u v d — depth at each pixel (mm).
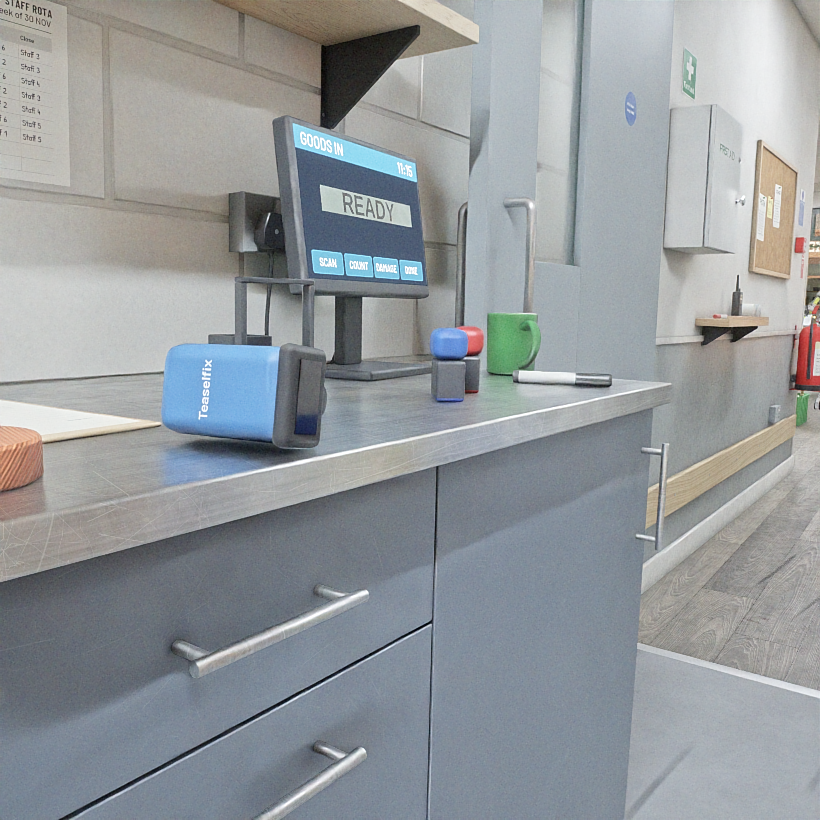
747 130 3435
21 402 759
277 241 1159
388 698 685
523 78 1494
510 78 1455
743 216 3508
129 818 473
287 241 1022
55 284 948
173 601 485
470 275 1465
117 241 1011
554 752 998
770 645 2384
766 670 2215
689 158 2596
